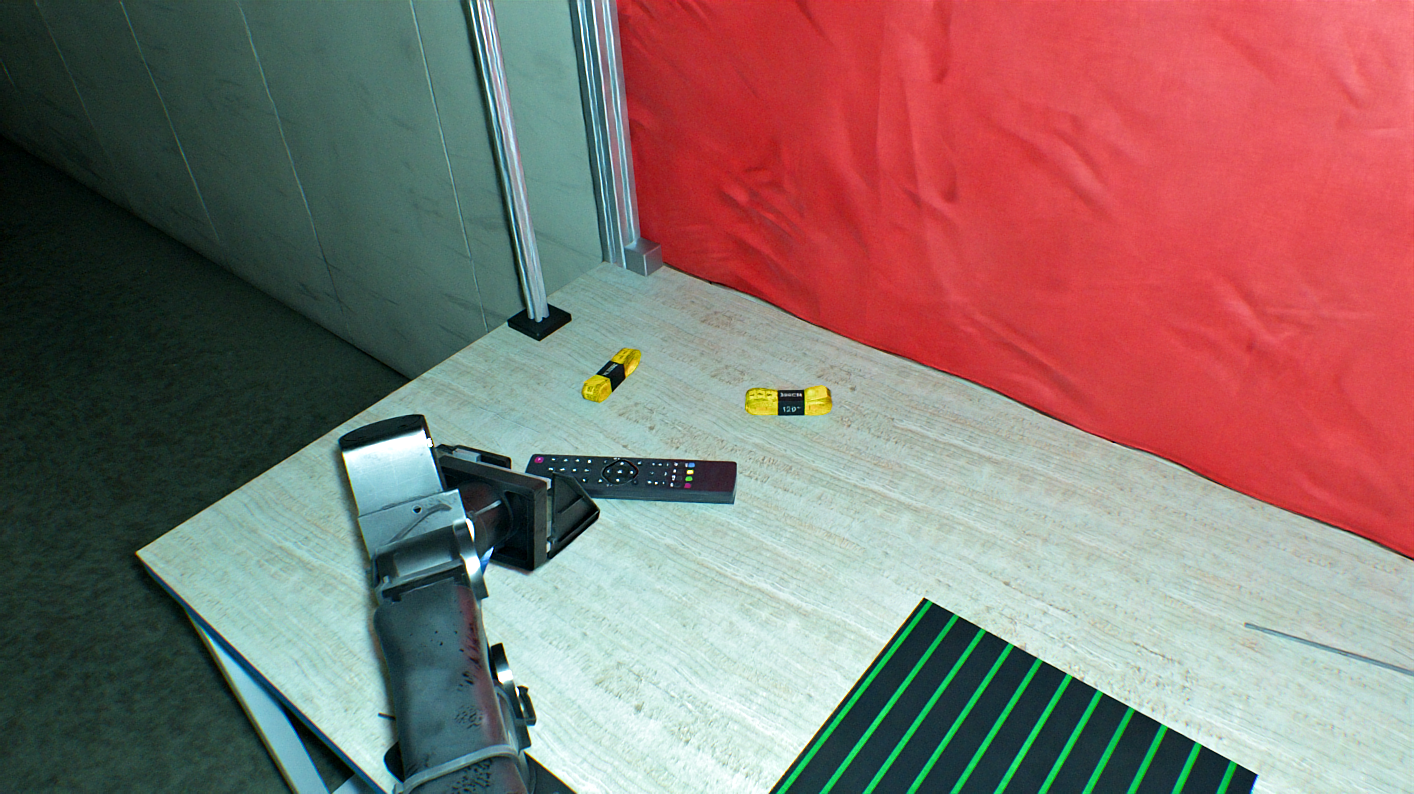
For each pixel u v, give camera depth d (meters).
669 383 1.164
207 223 2.807
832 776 0.759
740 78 1.126
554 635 0.883
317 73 1.953
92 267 2.961
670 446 1.076
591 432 1.101
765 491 1.013
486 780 0.469
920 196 1.047
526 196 1.162
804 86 1.066
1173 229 0.886
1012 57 0.906
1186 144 0.840
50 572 1.985
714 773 0.770
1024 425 1.073
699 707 0.817
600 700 0.827
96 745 1.665
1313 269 0.826
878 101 1.015
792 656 0.852
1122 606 0.876
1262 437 0.933
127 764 1.633
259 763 1.622
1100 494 0.985
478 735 0.496
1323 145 0.775
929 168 1.022
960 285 1.076
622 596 0.914
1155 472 1.006
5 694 1.756
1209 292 0.899
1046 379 1.063
